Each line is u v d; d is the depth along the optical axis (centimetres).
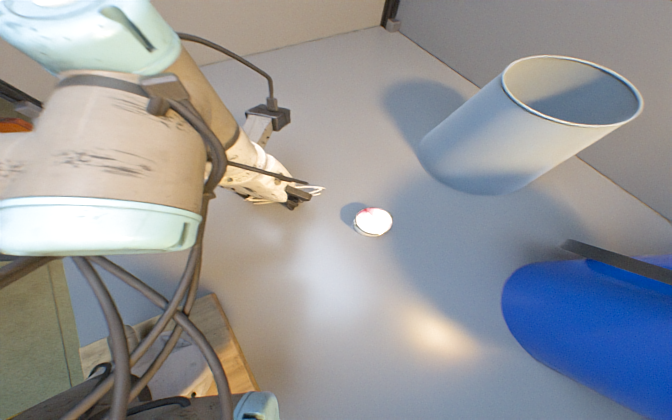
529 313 27.7
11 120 80.0
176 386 22.5
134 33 9.1
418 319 31.7
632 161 38.5
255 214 38.0
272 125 25.3
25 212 6.8
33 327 89.0
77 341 87.3
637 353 17.6
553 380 29.0
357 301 32.5
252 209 38.4
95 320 30.8
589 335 21.0
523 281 31.0
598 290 21.8
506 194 40.6
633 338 17.9
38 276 97.2
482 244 36.5
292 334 30.6
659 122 33.7
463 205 39.5
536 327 26.6
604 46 33.8
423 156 42.3
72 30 7.8
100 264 10.7
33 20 7.8
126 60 9.0
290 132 45.9
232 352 28.4
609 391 20.9
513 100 25.9
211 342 28.9
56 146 7.6
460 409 27.5
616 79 28.2
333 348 30.0
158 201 8.7
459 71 54.6
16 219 6.7
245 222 37.4
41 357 84.9
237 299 32.3
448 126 36.2
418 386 28.4
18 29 7.7
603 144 40.4
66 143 7.7
